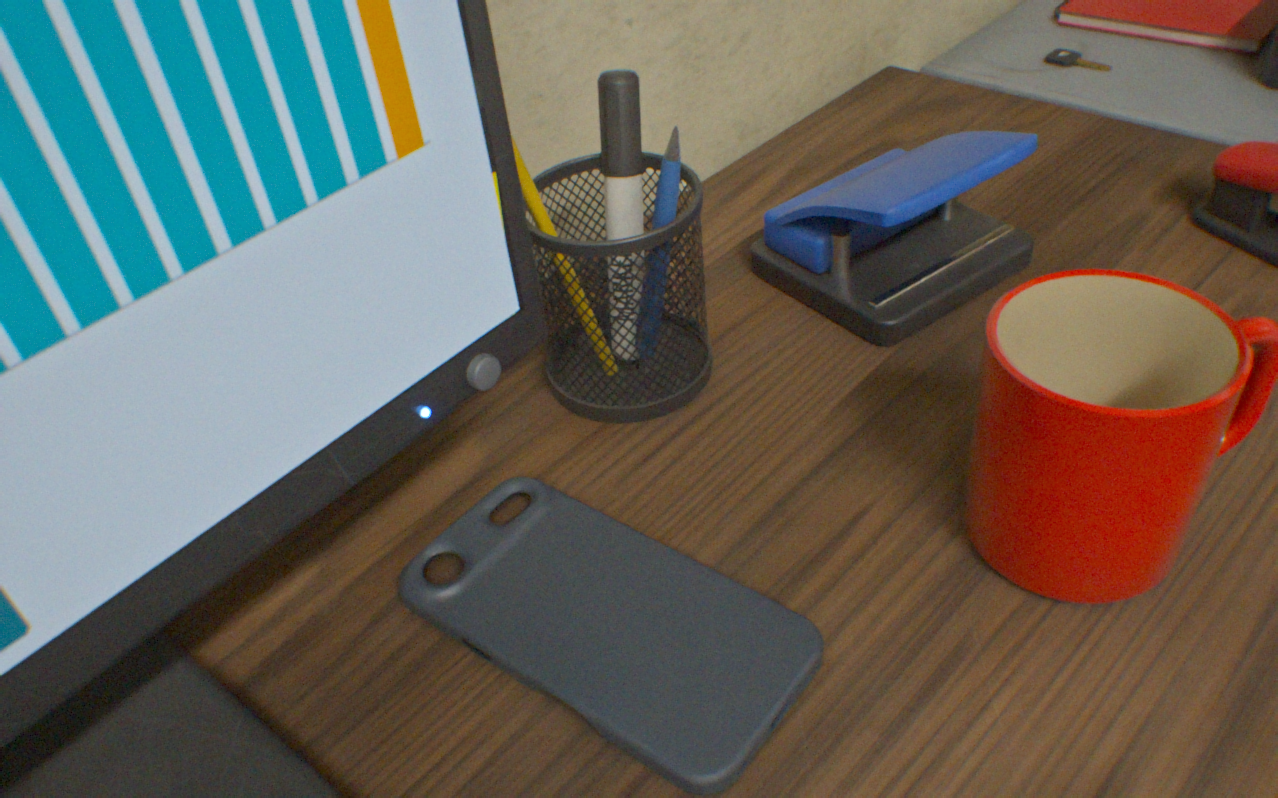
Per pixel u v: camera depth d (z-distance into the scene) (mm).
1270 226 539
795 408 479
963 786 331
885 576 399
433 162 292
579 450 472
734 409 483
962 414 465
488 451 477
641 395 473
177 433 260
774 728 352
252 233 256
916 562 403
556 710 368
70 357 232
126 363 242
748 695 354
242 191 249
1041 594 381
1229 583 381
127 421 248
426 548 419
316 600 418
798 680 358
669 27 584
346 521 451
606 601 392
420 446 485
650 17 570
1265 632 363
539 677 369
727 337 526
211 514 277
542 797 343
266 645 403
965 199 605
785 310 539
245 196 251
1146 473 331
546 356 512
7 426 226
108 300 234
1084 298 380
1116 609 377
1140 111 710
